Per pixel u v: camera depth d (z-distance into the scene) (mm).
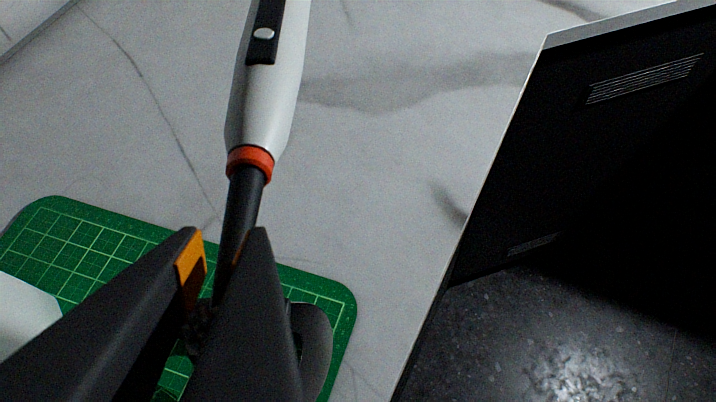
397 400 1123
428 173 538
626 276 1485
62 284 473
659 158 1159
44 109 598
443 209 513
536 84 768
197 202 524
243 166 172
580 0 686
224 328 99
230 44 653
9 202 529
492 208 1081
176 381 424
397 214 511
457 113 582
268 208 518
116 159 556
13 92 615
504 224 1175
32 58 646
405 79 613
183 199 526
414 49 641
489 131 567
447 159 547
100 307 106
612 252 1528
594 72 793
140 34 667
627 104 909
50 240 499
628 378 1331
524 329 1407
